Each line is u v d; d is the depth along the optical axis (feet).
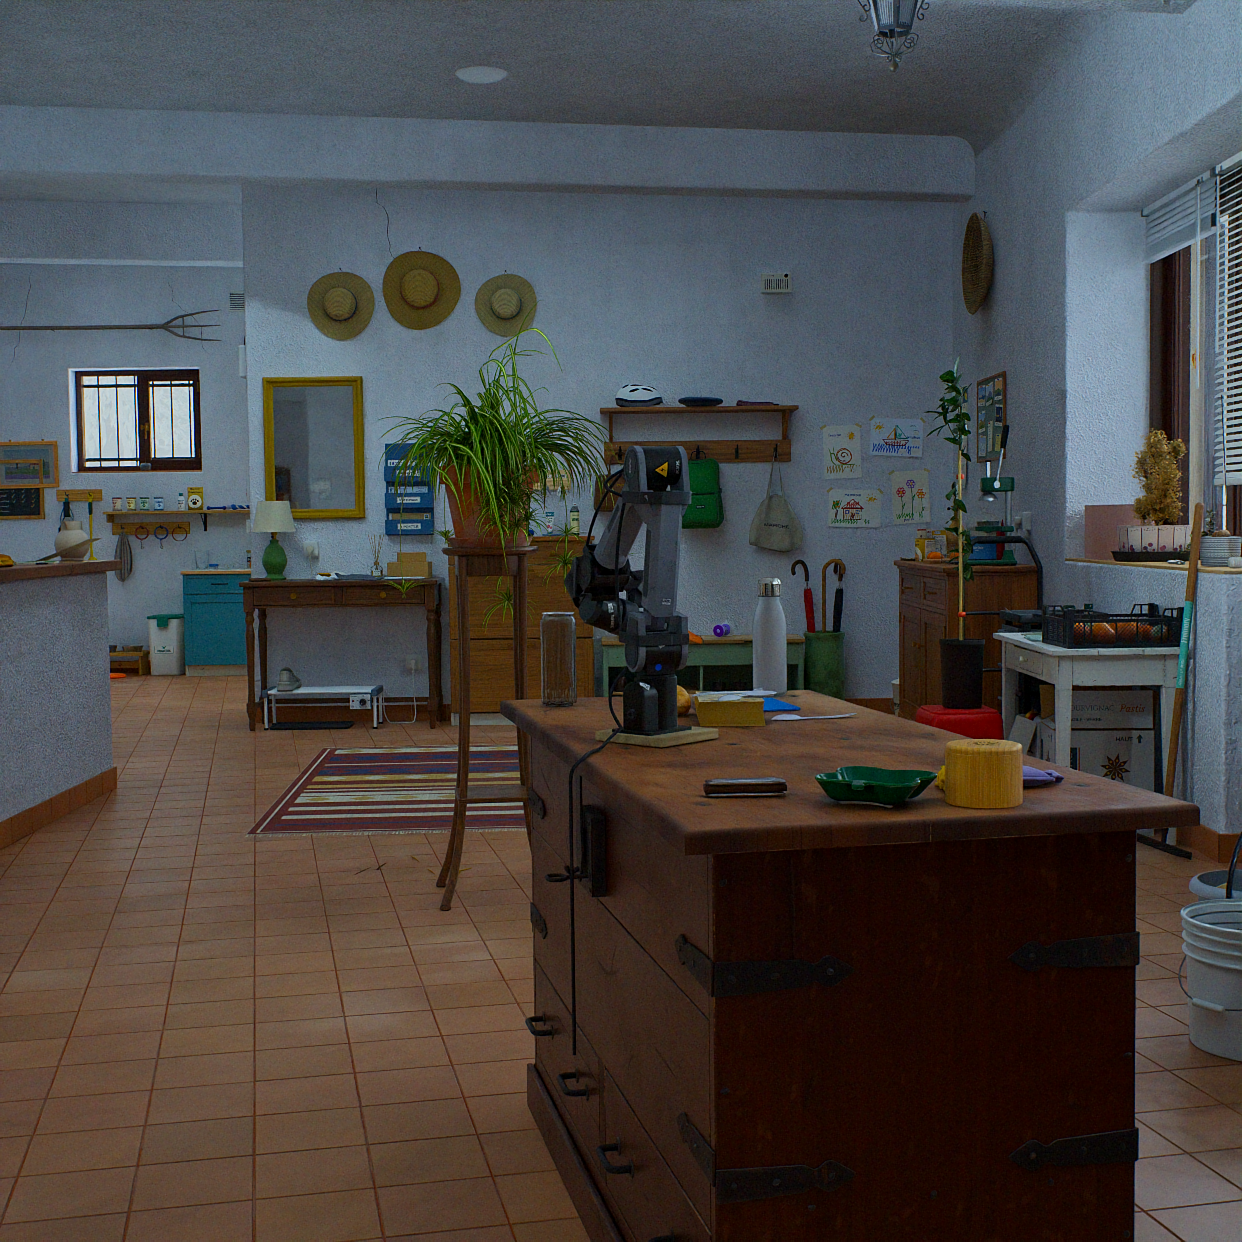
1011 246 26.047
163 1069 11.189
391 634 30.832
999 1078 6.390
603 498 8.626
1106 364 23.080
